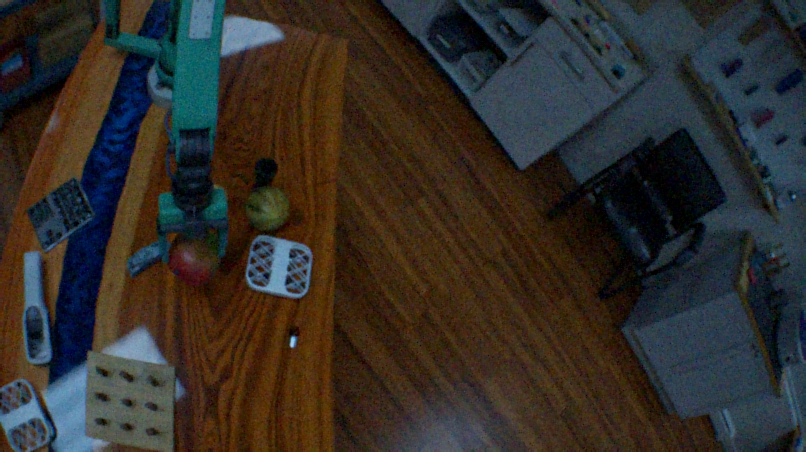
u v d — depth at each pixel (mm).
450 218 2215
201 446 723
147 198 853
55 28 1253
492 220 2340
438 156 2340
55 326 658
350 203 1991
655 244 2182
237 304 870
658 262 2650
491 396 1936
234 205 946
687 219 2195
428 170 2271
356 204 2003
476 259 2192
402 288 1947
